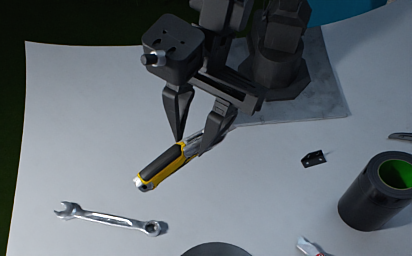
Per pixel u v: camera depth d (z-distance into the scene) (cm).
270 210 73.1
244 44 95.0
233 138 81.7
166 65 27.4
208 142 40.1
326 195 74.8
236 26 30.5
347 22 98.4
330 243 69.7
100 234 70.4
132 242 69.7
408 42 93.8
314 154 77.6
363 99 87.2
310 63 91.6
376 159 61.6
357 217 67.6
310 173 77.3
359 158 79.2
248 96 34.2
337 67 92.1
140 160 78.8
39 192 74.8
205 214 72.6
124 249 69.0
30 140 81.1
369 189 60.5
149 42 27.1
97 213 71.2
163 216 72.4
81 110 85.4
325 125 83.6
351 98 87.4
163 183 76.0
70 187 75.4
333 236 70.4
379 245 69.6
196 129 82.9
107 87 89.0
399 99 86.7
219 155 79.5
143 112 85.3
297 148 80.5
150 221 70.0
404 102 86.2
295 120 83.5
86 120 84.0
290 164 78.4
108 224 70.5
